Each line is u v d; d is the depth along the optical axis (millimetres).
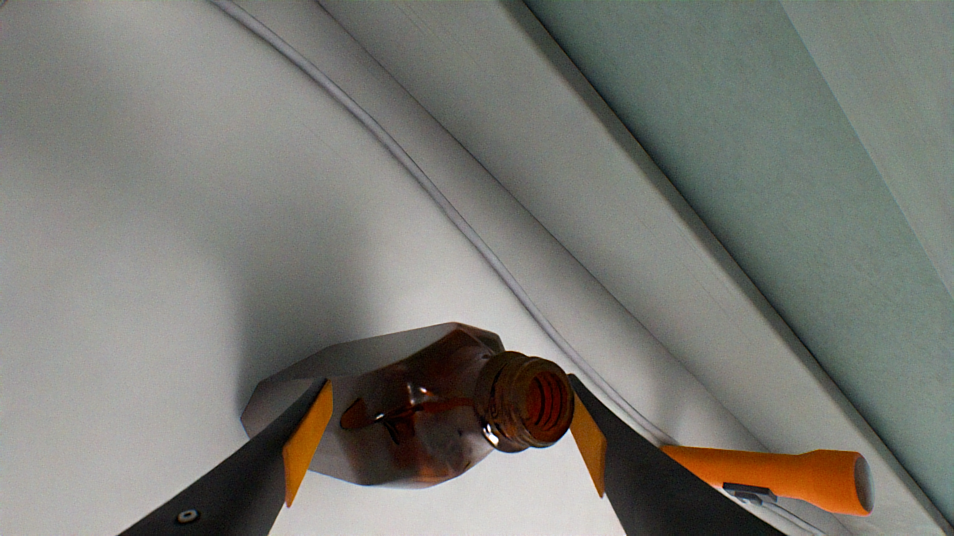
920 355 339
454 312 301
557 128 287
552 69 260
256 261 239
